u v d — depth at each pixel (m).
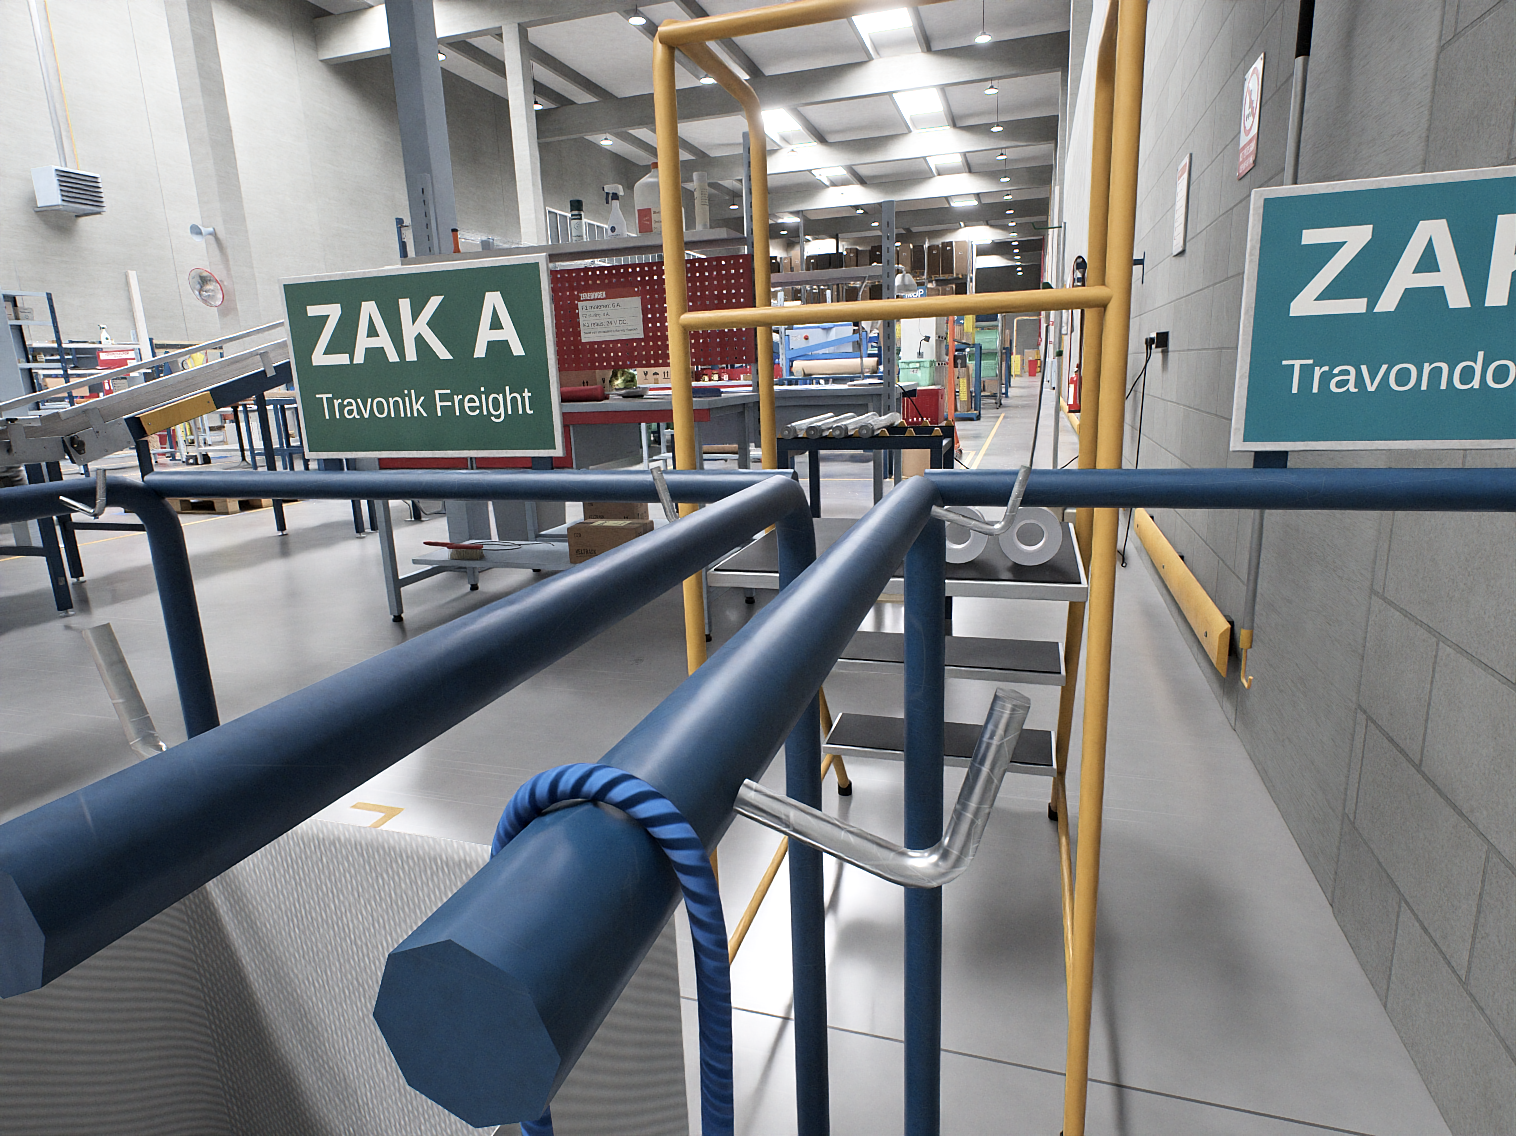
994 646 1.496
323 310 0.602
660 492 0.465
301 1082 0.664
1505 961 0.979
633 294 3.592
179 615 0.705
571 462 3.158
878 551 0.298
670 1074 0.505
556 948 0.097
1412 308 0.411
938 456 2.797
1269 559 1.982
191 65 13.057
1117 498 0.464
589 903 0.104
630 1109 0.464
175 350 12.713
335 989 0.629
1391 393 0.421
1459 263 0.401
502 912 0.098
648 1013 0.477
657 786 0.130
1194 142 3.116
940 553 0.503
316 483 0.629
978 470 0.490
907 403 5.495
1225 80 2.623
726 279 3.459
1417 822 1.206
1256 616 2.078
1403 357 0.416
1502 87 1.045
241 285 13.871
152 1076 0.646
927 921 0.554
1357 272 0.414
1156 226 4.038
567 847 0.112
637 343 3.637
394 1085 0.632
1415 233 0.404
